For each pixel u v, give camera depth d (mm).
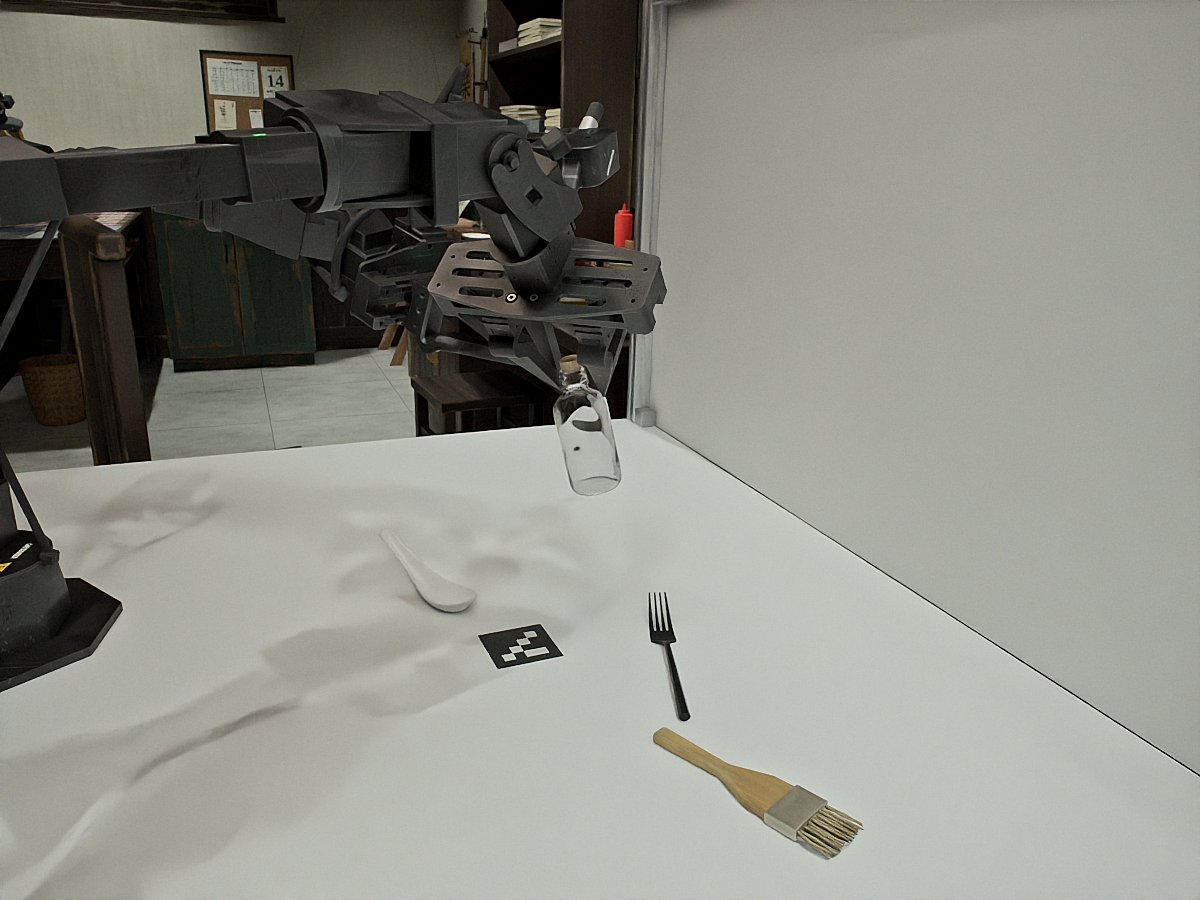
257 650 824
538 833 614
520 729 723
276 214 709
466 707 750
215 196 366
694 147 1321
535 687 780
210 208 703
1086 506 763
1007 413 832
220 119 4660
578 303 2098
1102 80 711
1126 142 698
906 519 974
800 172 1089
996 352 837
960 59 843
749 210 1202
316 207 411
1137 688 735
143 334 4850
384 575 975
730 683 795
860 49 969
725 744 713
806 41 1054
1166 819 644
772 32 1114
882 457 1001
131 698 747
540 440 1441
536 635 864
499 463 1331
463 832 613
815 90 1047
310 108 401
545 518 1138
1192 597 684
